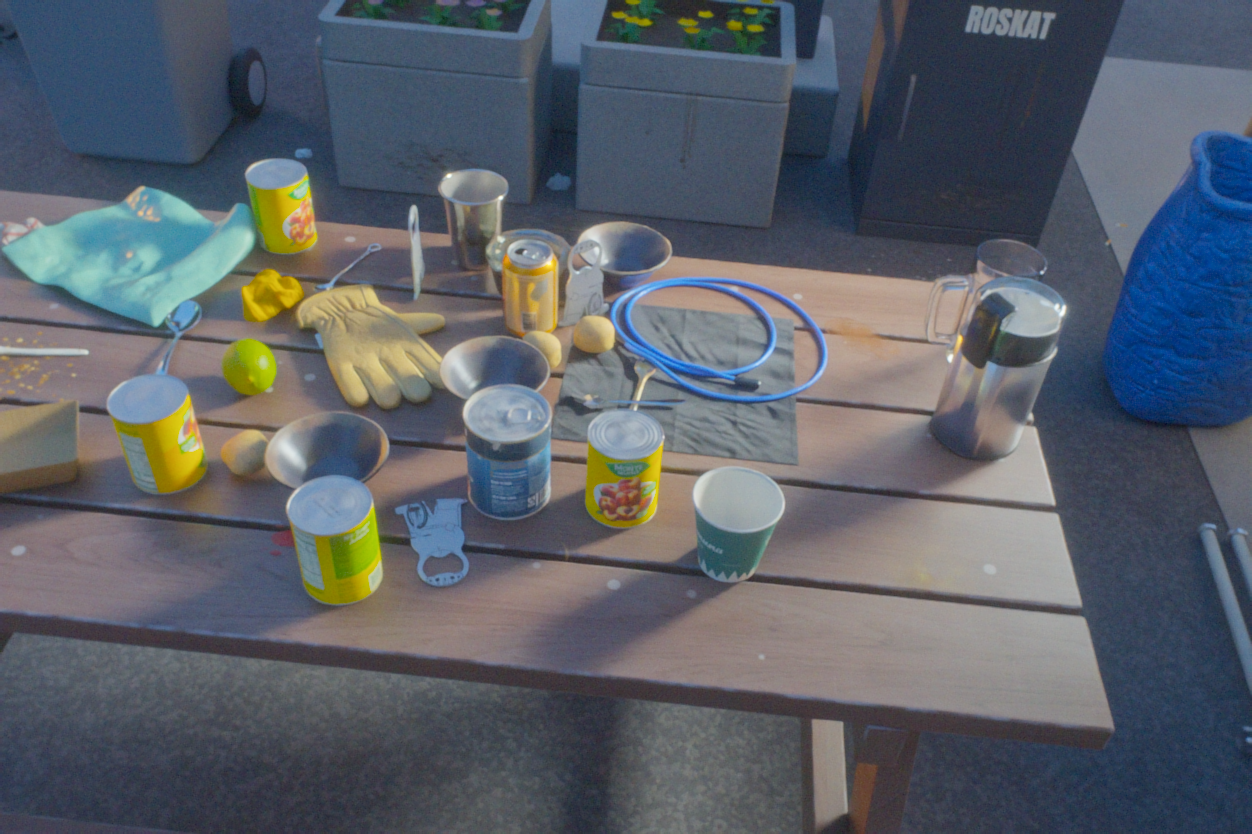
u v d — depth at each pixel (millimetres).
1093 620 2058
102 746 1748
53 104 2927
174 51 2803
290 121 3279
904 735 1056
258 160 3102
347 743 1778
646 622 1083
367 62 2768
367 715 1818
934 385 1382
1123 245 3042
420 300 1449
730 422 1306
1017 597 1135
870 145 2903
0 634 1482
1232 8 4426
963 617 1112
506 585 1107
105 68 2835
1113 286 2891
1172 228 2280
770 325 1444
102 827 1201
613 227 1513
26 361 1313
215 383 1304
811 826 1308
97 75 2852
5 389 1275
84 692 1818
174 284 1398
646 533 1170
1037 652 1085
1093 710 1039
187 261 1432
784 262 2882
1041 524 1215
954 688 1048
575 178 3134
